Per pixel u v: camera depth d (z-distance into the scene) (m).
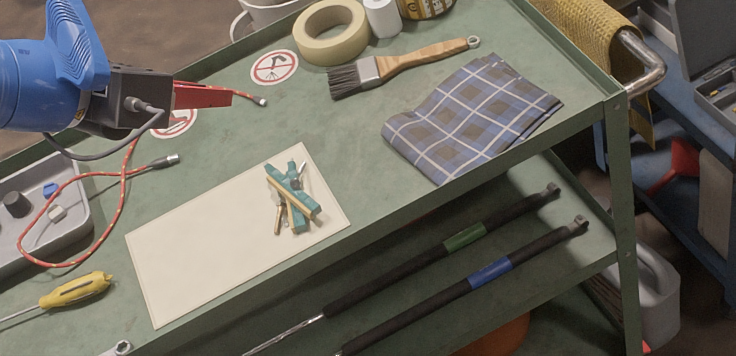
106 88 0.703
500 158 1.054
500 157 1.053
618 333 1.595
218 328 1.437
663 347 1.733
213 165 1.219
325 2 1.326
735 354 1.685
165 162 1.235
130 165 1.267
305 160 1.172
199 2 2.959
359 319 1.373
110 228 1.188
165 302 1.081
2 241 1.231
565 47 1.165
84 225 1.174
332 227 1.085
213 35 2.816
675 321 1.699
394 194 1.095
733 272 1.526
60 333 1.098
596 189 2.021
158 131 1.296
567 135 1.077
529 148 1.064
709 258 1.642
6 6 3.295
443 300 1.331
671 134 1.851
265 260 1.080
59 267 1.153
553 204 1.412
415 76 1.222
